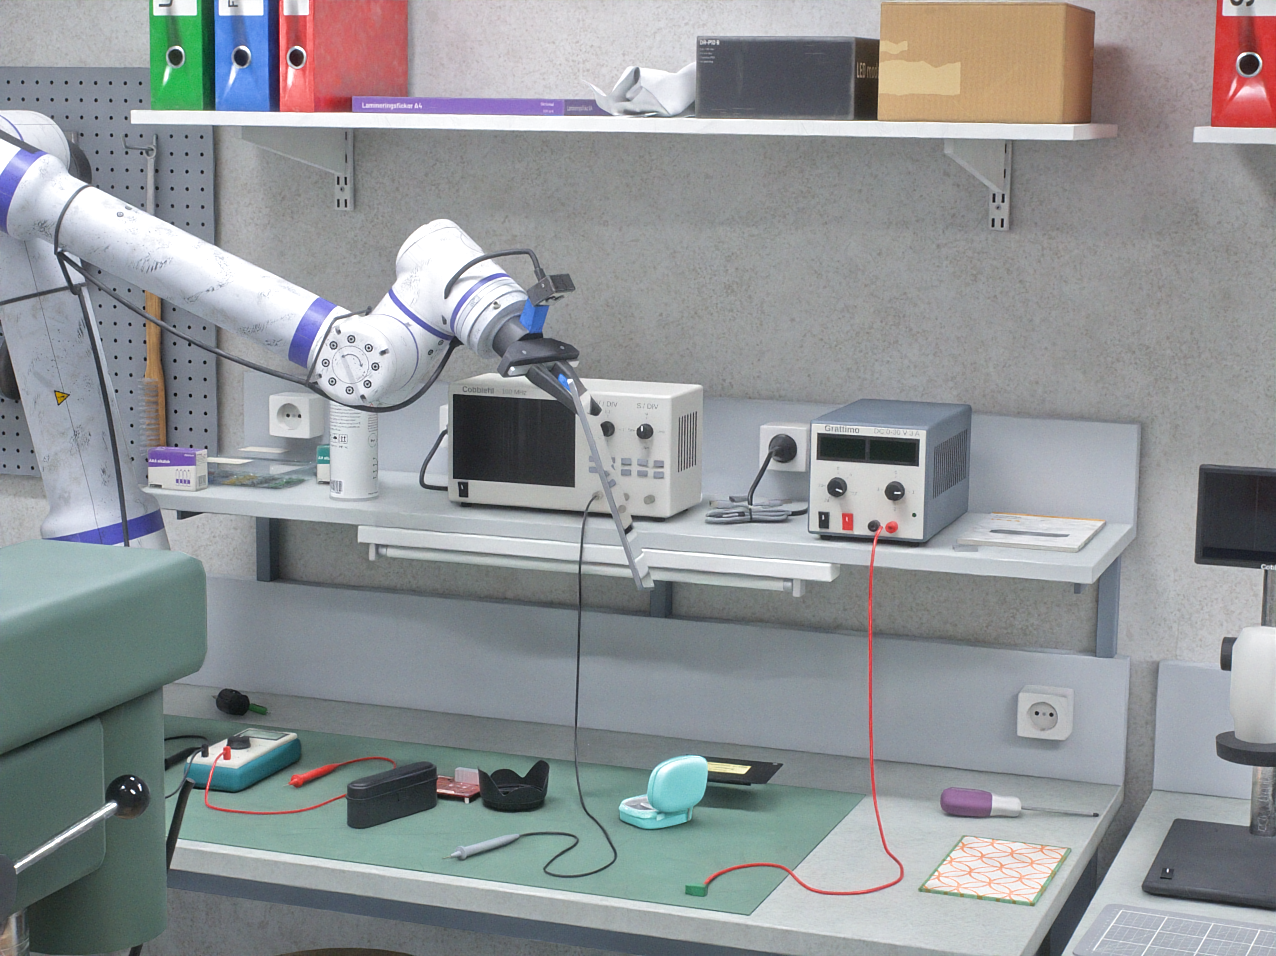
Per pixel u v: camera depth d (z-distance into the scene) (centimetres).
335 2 313.8
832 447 291.0
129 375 358.9
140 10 352.5
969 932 258.1
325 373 285.3
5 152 291.3
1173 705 310.4
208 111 313.4
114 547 150.1
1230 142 268.9
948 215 315.0
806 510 312.8
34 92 357.7
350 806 291.0
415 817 296.2
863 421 290.6
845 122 284.0
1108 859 319.8
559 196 333.7
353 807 290.7
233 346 355.0
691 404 308.9
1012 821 298.4
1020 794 310.1
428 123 302.6
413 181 341.1
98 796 141.8
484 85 335.2
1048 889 272.6
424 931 357.8
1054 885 274.0
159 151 351.7
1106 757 314.5
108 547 150.0
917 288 317.9
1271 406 304.1
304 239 348.4
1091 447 309.4
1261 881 270.7
